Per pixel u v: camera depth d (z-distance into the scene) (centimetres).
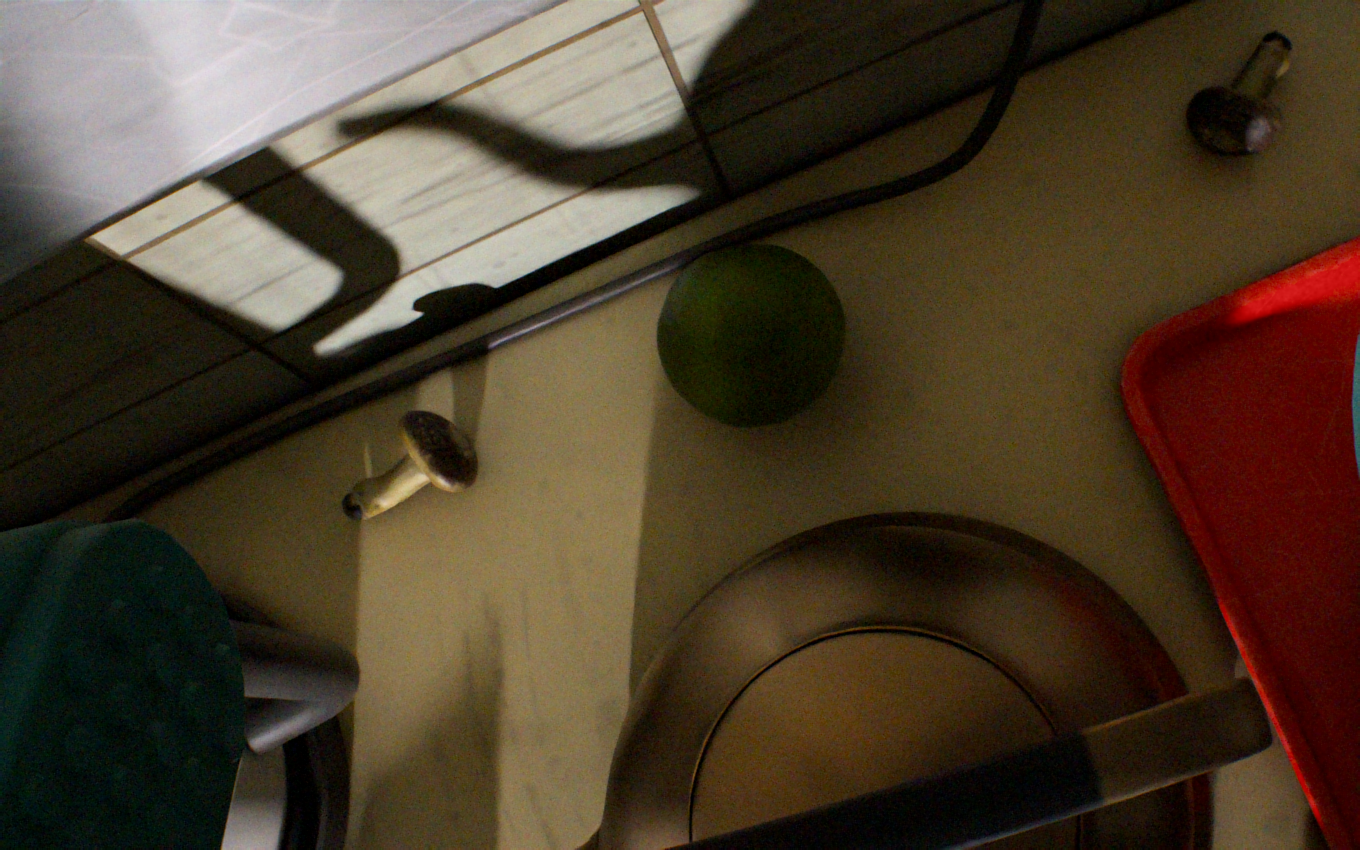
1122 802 37.5
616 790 41.9
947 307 56.1
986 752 35.1
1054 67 58.0
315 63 6.1
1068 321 55.1
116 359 51.9
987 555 41.8
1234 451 52.3
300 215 48.2
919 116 59.9
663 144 53.7
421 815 54.4
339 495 58.6
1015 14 54.7
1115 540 52.5
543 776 54.0
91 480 60.6
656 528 55.8
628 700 54.2
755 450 55.9
